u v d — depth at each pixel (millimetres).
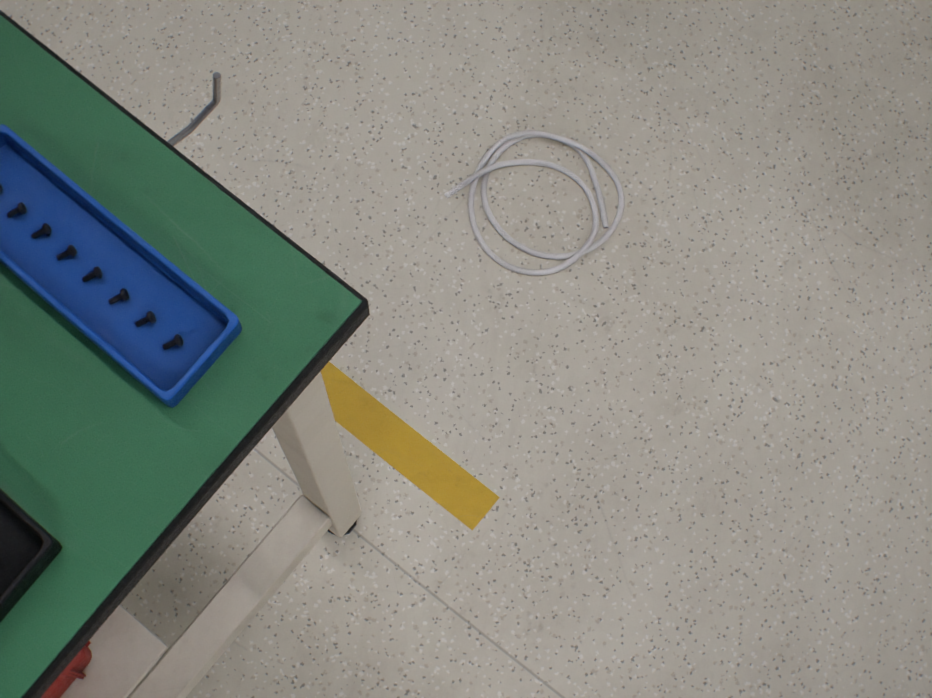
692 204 1853
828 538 1740
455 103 1885
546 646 1701
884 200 1860
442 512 1742
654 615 1712
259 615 1704
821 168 1870
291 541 1549
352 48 1904
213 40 1905
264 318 968
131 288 968
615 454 1764
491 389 1783
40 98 1009
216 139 1866
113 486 935
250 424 948
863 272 1832
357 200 1846
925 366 1800
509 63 1901
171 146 1004
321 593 1713
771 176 1865
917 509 1751
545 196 1852
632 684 1690
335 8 1920
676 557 1731
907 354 1804
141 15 1914
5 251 973
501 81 1894
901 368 1799
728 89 1897
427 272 1822
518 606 1713
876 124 1889
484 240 1835
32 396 951
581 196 1853
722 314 1814
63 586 917
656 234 1841
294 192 1848
